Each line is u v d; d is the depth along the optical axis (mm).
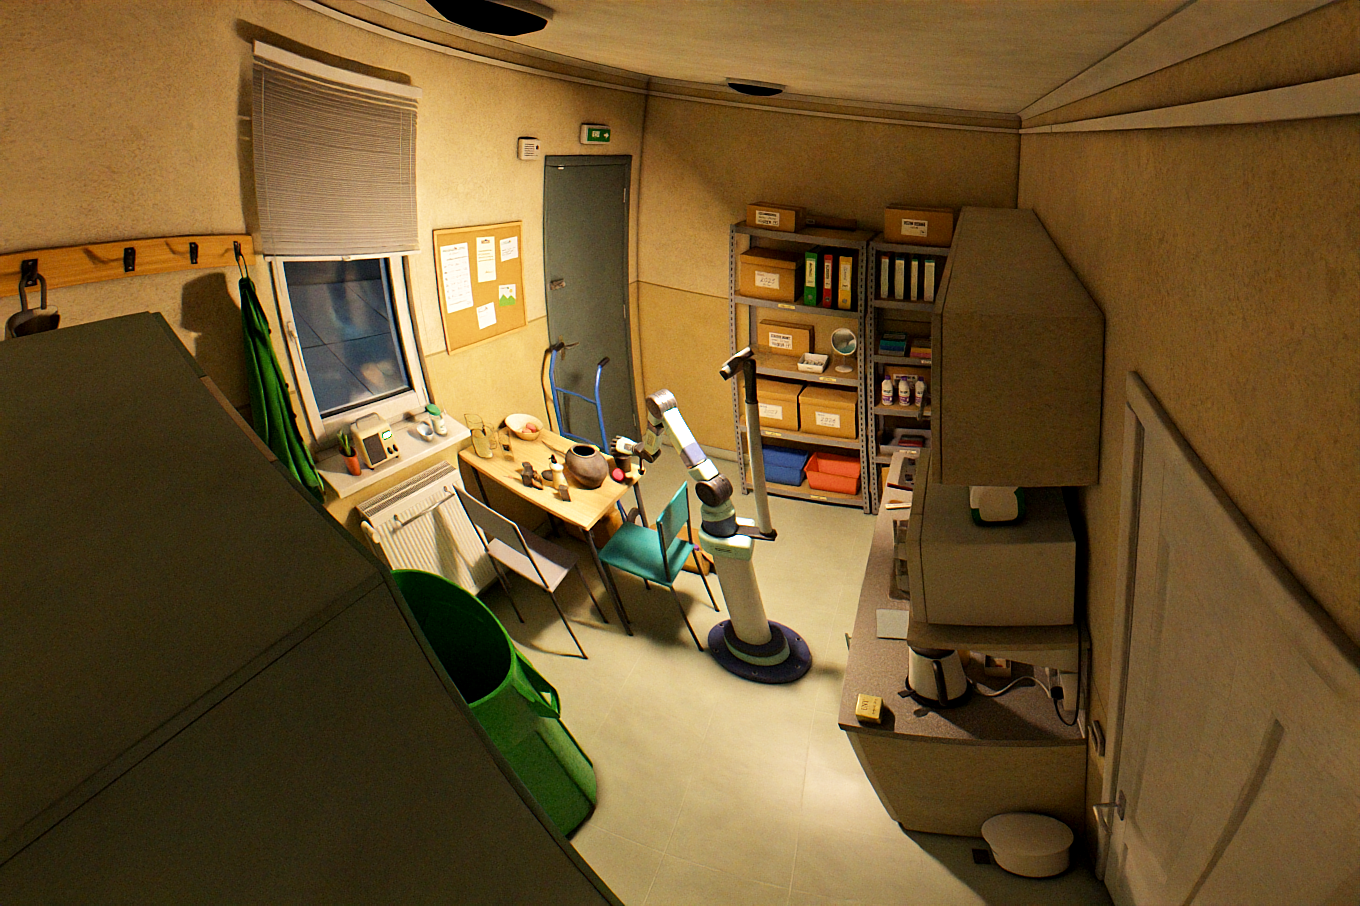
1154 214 863
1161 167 853
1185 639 524
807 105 3770
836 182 3713
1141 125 919
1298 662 312
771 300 3121
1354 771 179
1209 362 601
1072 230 1585
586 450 1606
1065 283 1366
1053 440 1030
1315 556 343
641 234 3314
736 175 3567
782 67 1799
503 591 687
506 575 825
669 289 3285
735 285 3411
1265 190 532
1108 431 994
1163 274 791
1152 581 660
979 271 1420
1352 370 363
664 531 1440
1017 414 1029
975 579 966
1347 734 216
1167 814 360
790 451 3141
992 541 1004
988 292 1226
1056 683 1063
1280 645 344
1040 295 1238
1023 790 715
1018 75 1521
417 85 1408
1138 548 742
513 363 1760
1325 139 445
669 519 1515
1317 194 446
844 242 3279
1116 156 1143
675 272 3323
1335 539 328
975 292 1215
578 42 1675
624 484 1619
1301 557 359
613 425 2552
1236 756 315
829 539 2541
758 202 3364
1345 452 347
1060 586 997
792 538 2446
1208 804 296
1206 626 492
